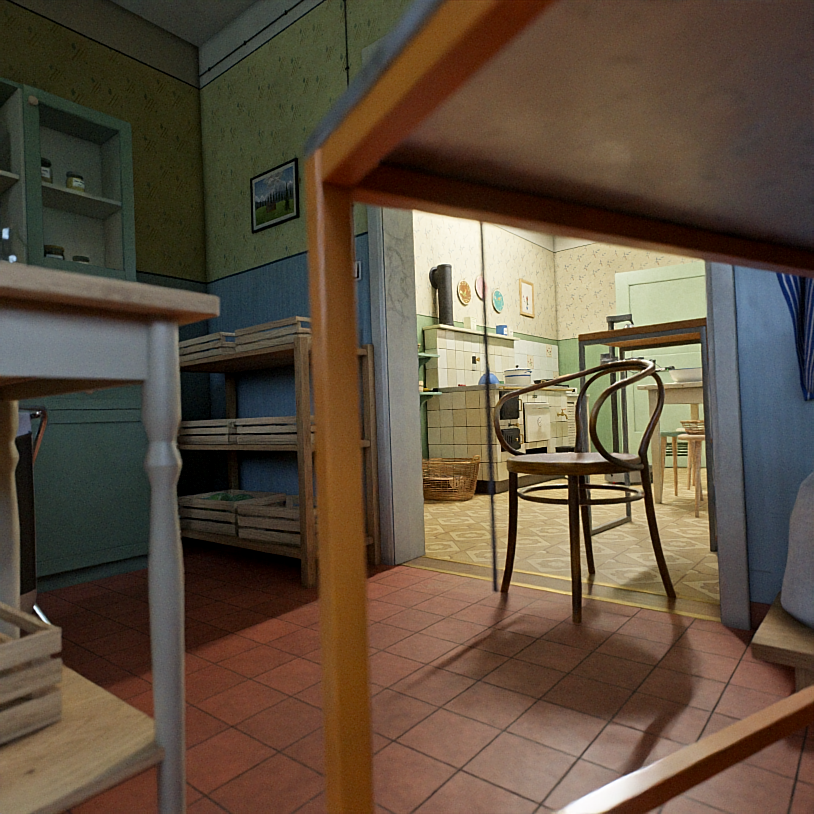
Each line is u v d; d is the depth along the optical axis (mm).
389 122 364
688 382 3509
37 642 791
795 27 333
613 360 4735
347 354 458
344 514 453
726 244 720
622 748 1038
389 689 1292
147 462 743
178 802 746
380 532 2403
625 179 539
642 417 5970
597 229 607
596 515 3338
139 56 2994
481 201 532
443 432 4666
